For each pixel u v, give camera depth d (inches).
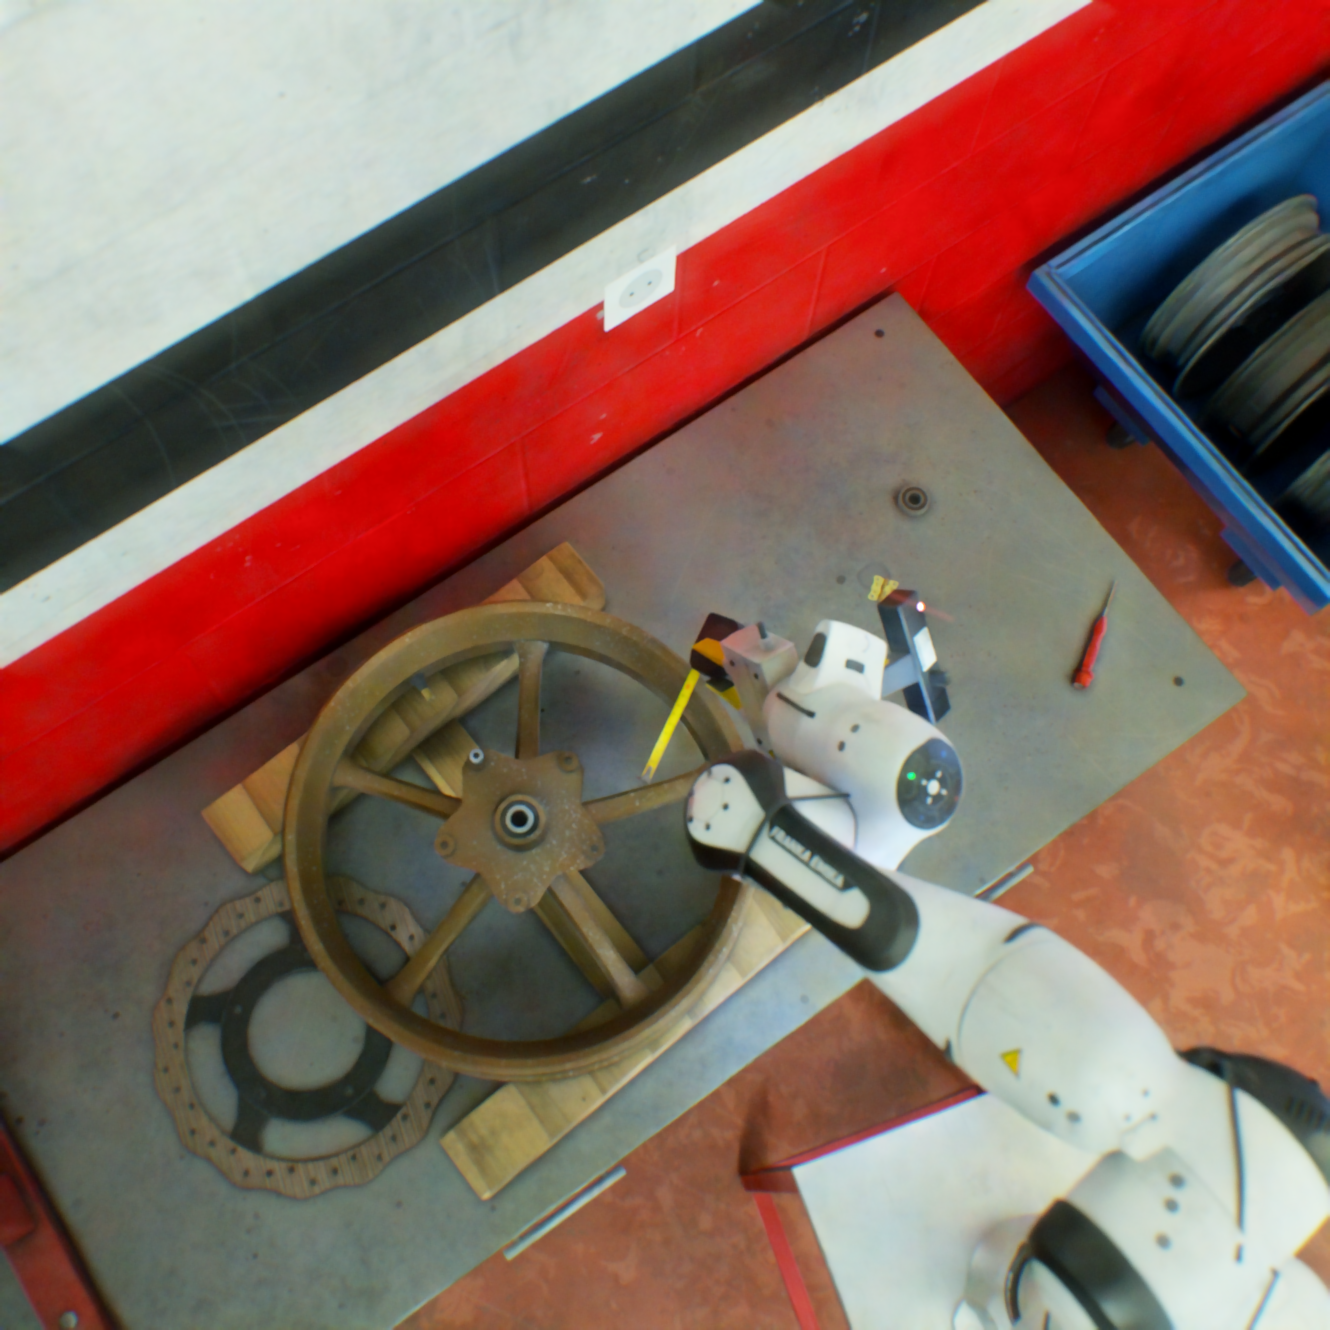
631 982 59.55
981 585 70.62
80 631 55.60
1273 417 89.34
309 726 68.62
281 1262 61.22
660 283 60.83
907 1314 61.34
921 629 54.90
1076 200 82.30
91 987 64.87
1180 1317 36.70
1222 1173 37.32
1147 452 107.45
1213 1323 37.31
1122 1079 37.75
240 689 68.24
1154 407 81.62
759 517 71.84
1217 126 86.43
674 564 71.08
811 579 70.78
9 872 66.53
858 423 73.43
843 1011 94.91
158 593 56.79
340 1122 62.98
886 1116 92.83
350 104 41.46
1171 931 96.38
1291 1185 37.31
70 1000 64.70
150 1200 62.03
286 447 53.87
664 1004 57.83
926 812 47.99
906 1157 63.32
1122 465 107.13
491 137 46.46
